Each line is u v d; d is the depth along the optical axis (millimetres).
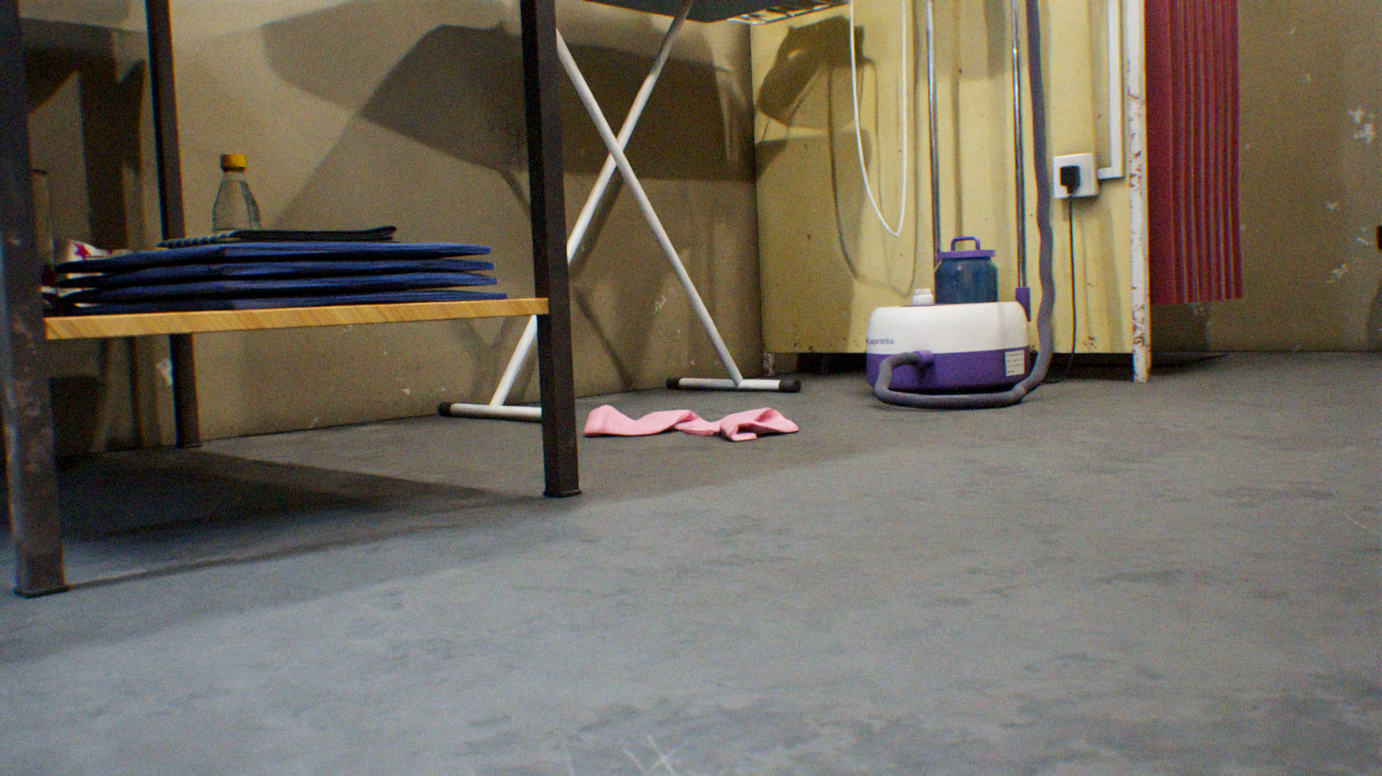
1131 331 2489
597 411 1970
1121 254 2492
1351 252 3086
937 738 590
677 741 601
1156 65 2501
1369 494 1167
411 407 2434
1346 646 704
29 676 759
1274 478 1280
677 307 2958
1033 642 739
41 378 978
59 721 671
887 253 2886
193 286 1180
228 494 1493
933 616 807
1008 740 583
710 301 3039
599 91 2773
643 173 2872
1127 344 2497
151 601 946
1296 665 674
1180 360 2961
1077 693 645
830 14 2948
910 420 1985
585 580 955
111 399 2027
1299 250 3170
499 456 1751
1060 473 1377
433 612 875
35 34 1938
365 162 2355
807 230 3045
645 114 2874
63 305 1525
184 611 909
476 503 1347
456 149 2502
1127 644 727
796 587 902
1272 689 637
